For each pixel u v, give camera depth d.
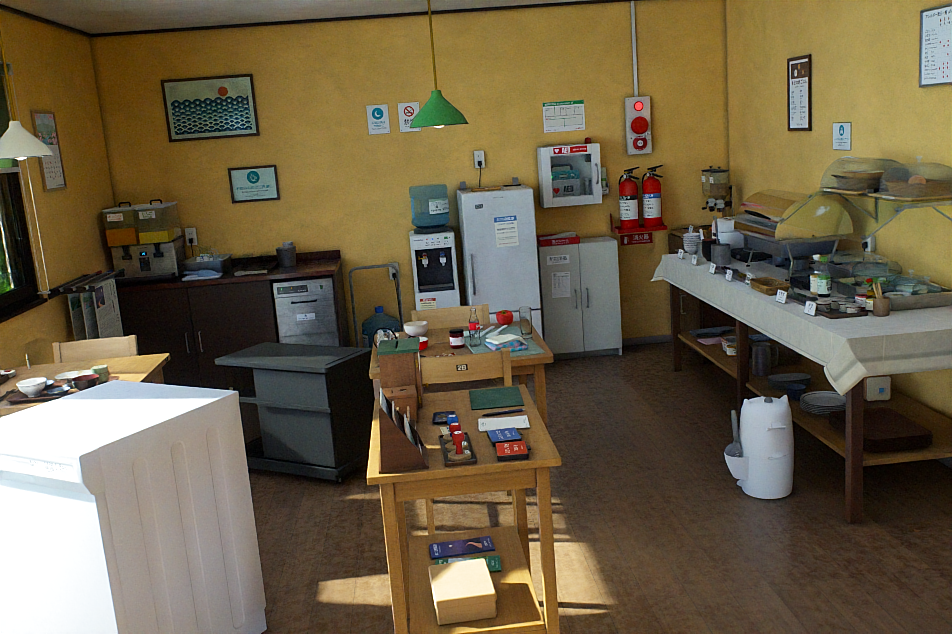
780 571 3.393
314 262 6.472
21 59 5.045
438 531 3.956
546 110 6.564
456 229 6.676
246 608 3.167
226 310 6.048
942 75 3.999
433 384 4.599
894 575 3.302
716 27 6.556
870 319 3.832
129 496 2.714
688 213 6.800
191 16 5.742
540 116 6.571
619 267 6.835
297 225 6.573
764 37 5.894
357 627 3.228
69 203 5.566
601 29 6.490
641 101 6.552
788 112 5.596
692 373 6.068
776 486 3.999
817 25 5.146
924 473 4.175
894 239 4.533
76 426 2.832
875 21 4.526
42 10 5.089
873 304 3.885
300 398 4.533
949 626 2.960
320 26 6.324
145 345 6.047
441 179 6.597
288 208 6.544
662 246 6.832
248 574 3.171
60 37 5.668
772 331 4.284
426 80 6.455
